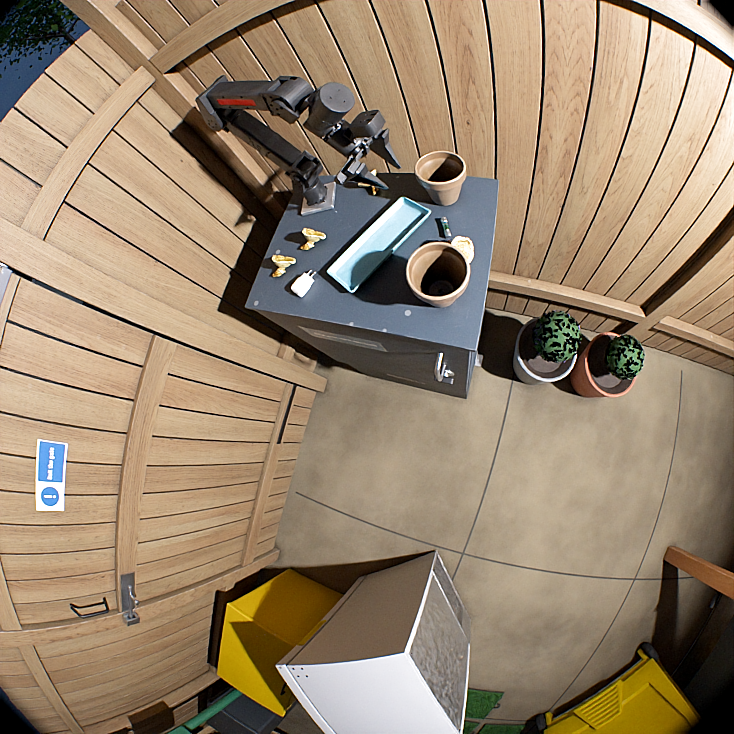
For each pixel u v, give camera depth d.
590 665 0.754
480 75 0.404
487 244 0.583
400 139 0.658
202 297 0.924
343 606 1.015
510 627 1.050
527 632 1.006
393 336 0.639
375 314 0.626
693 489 0.858
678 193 0.386
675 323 0.812
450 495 1.367
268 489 1.361
